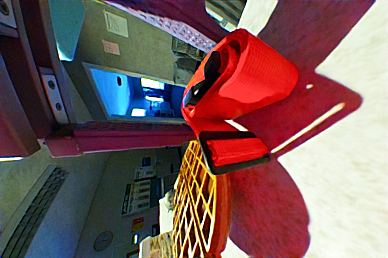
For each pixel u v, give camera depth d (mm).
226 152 53
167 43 1626
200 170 120
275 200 68
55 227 1248
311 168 52
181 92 3686
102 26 1278
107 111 2159
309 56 52
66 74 1485
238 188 102
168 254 267
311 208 51
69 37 174
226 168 52
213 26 52
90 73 1590
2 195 772
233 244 107
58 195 1333
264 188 76
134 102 5362
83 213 1797
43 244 1070
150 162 3069
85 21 1198
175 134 72
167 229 502
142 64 1736
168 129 70
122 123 63
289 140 61
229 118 99
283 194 64
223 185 75
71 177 1575
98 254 1592
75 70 1511
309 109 53
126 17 1287
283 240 63
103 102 1997
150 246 272
